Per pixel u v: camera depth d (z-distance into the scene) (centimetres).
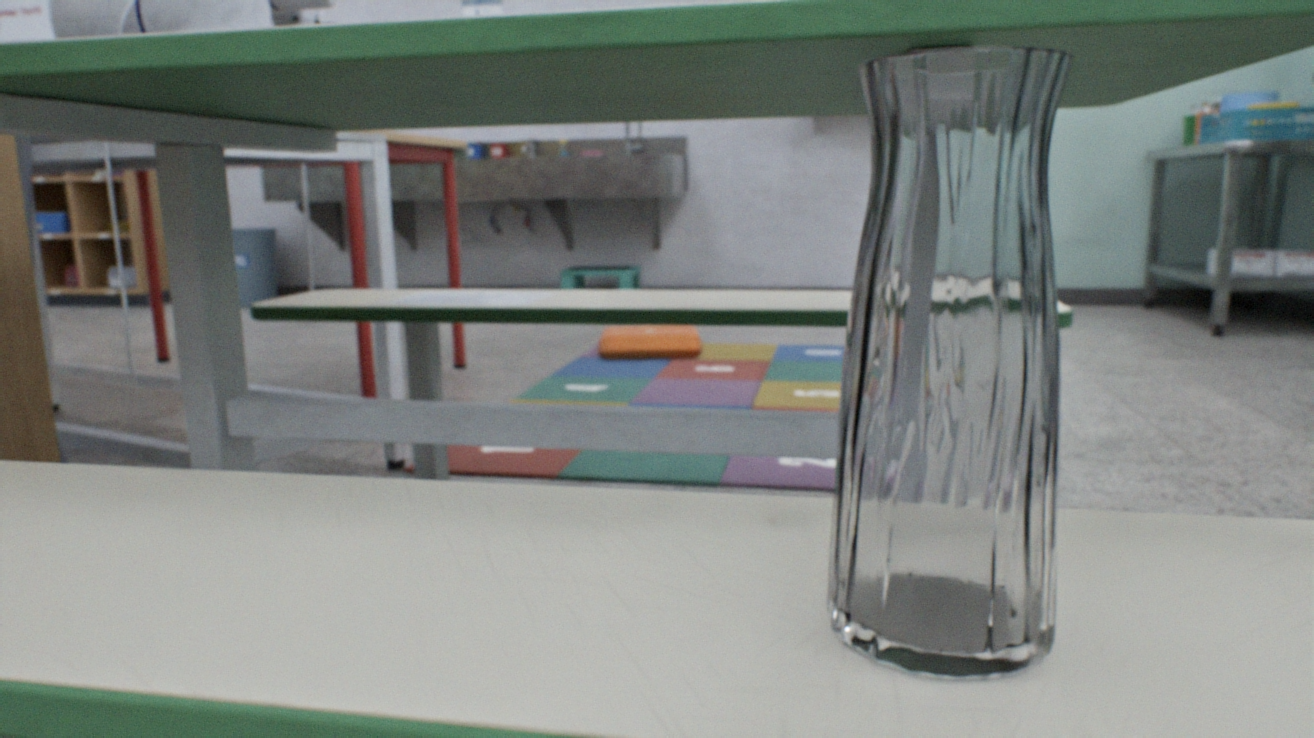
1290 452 192.2
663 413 90.6
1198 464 185.2
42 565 42.6
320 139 116.8
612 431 91.8
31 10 498.0
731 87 78.7
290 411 98.2
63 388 278.9
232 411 99.6
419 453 152.0
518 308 134.4
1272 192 403.1
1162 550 42.1
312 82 70.1
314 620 36.6
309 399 99.5
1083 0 50.6
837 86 79.4
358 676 32.3
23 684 32.5
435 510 49.0
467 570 41.2
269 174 443.1
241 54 60.5
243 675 32.5
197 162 94.7
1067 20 51.0
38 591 39.8
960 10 51.9
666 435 90.8
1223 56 64.3
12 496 52.6
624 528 45.9
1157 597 37.3
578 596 38.3
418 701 30.6
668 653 33.5
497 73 66.7
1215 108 369.7
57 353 342.4
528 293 152.0
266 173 443.3
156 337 317.9
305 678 32.2
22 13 499.3
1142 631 34.5
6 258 117.8
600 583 39.6
